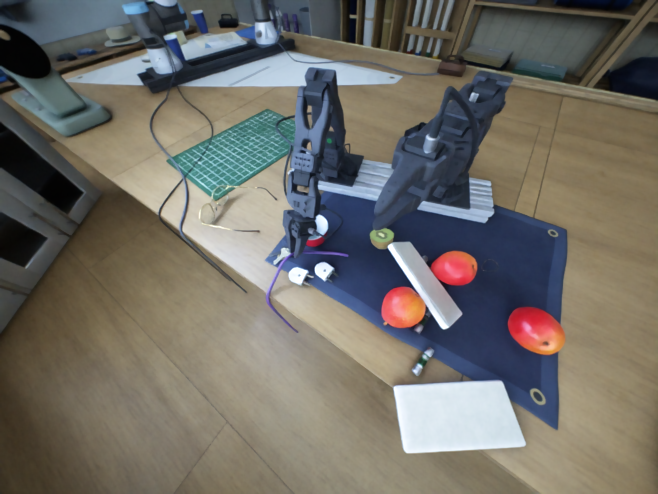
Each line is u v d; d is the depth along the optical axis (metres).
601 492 0.286
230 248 0.511
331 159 0.479
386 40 2.582
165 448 0.784
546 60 2.140
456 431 0.312
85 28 1.966
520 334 0.352
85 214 1.416
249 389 0.877
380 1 2.357
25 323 1.042
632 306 0.417
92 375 0.916
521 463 0.303
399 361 0.375
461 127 0.233
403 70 1.061
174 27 0.934
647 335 0.389
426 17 2.291
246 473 0.744
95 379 0.908
